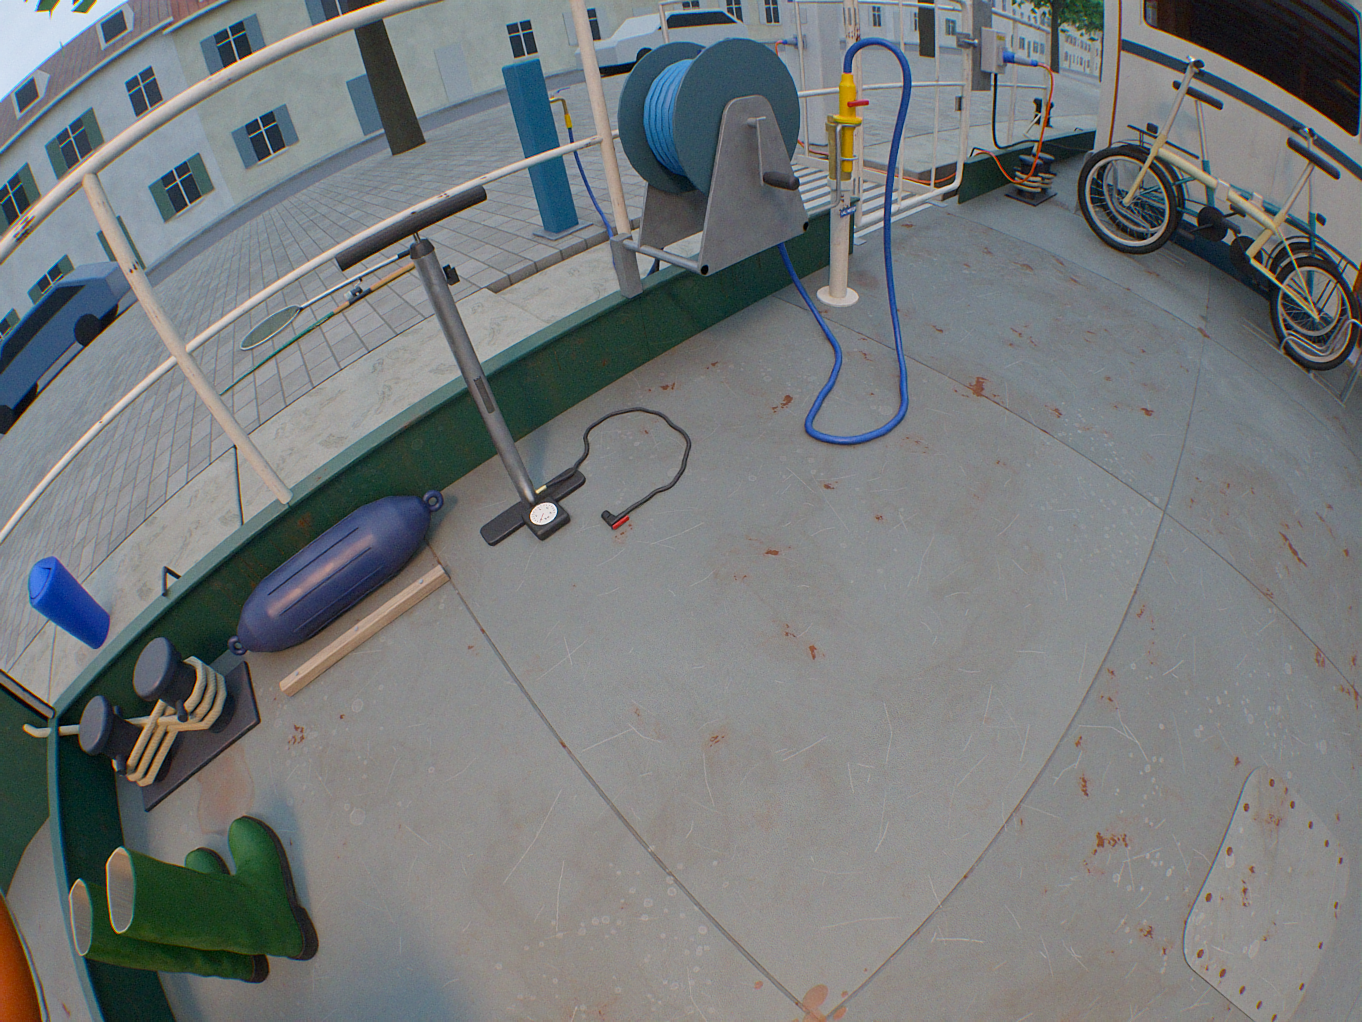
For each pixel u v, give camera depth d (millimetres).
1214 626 652
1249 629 618
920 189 2025
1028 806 584
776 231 995
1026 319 1314
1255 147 961
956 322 1329
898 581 864
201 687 751
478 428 1148
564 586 959
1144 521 831
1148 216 1763
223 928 405
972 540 888
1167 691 617
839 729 725
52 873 529
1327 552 623
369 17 516
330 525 1017
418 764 769
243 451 801
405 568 1040
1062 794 579
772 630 846
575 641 885
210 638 916
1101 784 567
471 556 1035
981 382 1155
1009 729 665
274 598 859
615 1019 496
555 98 1746
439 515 1123
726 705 778
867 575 881
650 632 877
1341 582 561
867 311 1403
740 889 601
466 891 630
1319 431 843
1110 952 396
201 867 590
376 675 885
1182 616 687
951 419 1089
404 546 981
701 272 939
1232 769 484
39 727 618
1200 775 507
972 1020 406
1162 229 1374
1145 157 1241
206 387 695
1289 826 353
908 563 882
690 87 703
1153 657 662
